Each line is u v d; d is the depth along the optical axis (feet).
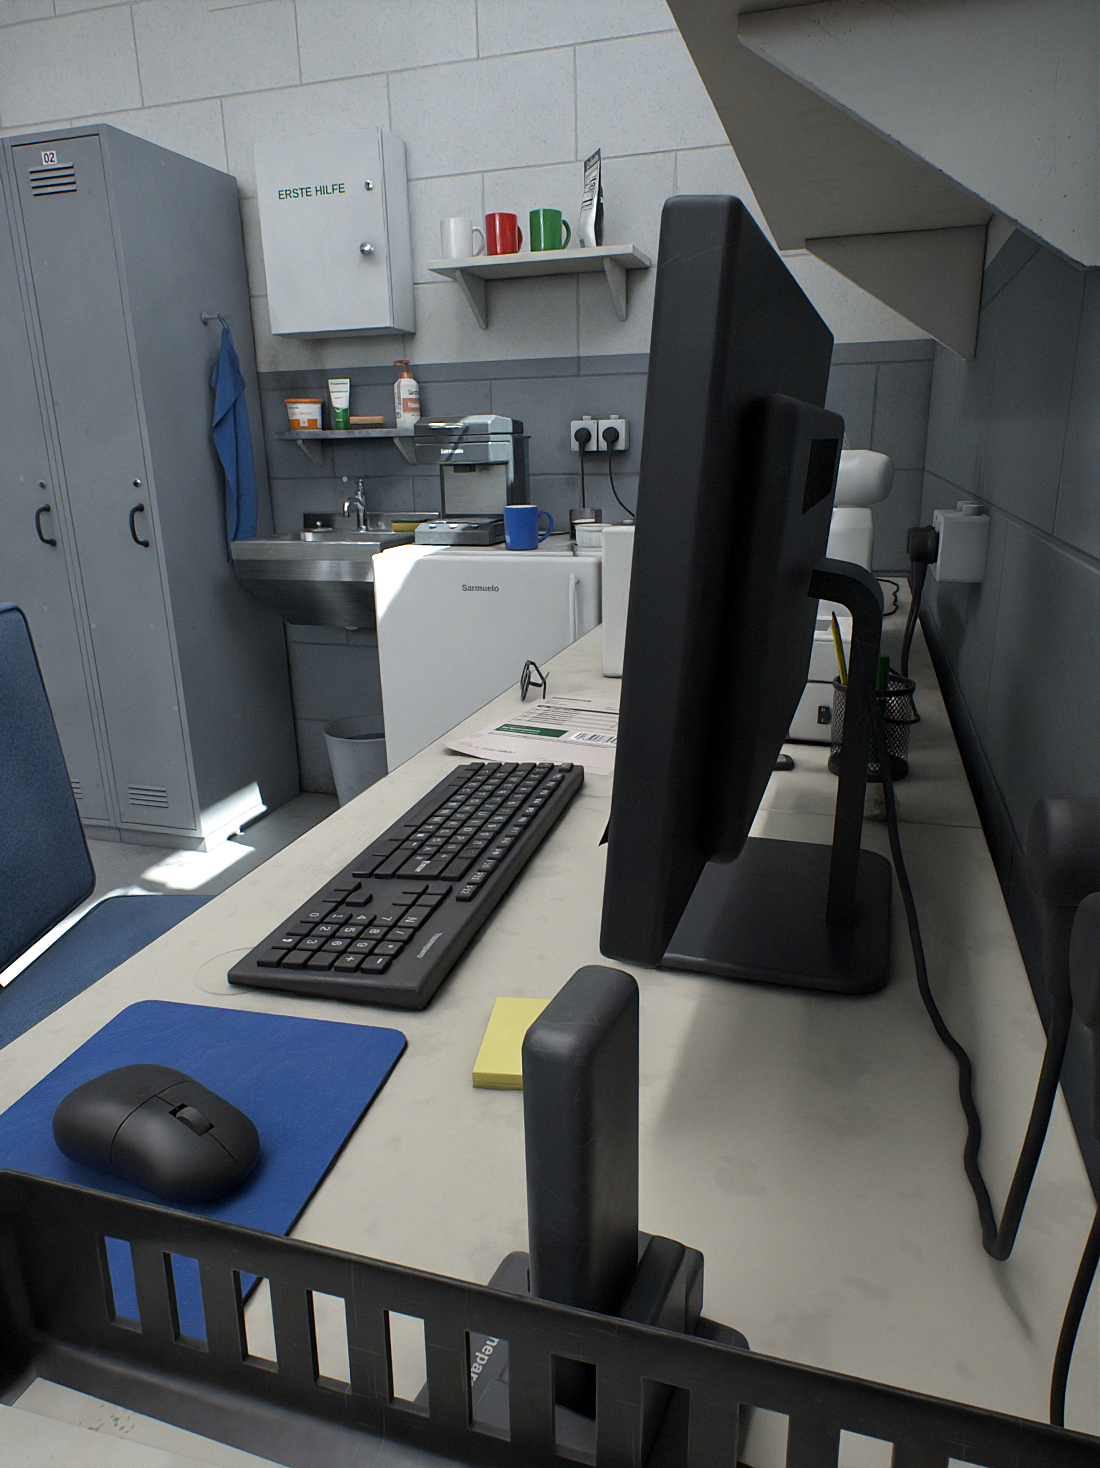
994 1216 1.432
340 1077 1.761
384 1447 0.891
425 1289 0.838
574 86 7.667
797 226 4.319
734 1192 1.489
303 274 8.247
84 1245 0.958
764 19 2.137
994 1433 0.707
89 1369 0.977
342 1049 1.843
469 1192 1.501
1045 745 2.379
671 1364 0.779
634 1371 0.792
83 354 7.722
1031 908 2.414
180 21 8.439
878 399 7.659
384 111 8.148
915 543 3.814
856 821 2.123
